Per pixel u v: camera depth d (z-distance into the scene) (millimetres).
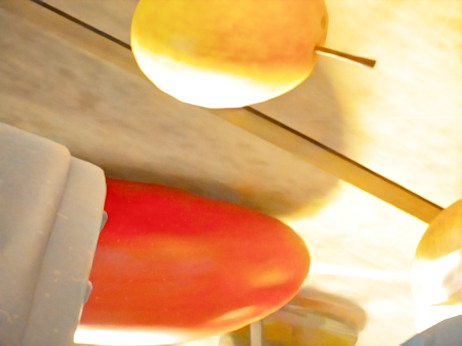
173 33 132
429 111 170
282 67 136
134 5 165
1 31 182
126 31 172
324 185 200
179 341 200
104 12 169
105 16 170
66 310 59
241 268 193
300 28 134
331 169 195
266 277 196
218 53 132
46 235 62
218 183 210
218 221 197
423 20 150
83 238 64
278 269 198
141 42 137
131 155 210
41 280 60
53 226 64
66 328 57
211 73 134
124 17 169
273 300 200
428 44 155
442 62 158
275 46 133
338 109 177
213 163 204
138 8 139
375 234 212
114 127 202
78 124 204
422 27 152
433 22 150
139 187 207
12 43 184
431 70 160
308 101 177
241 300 195
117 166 215
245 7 130
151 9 135
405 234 209
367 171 197
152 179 216
